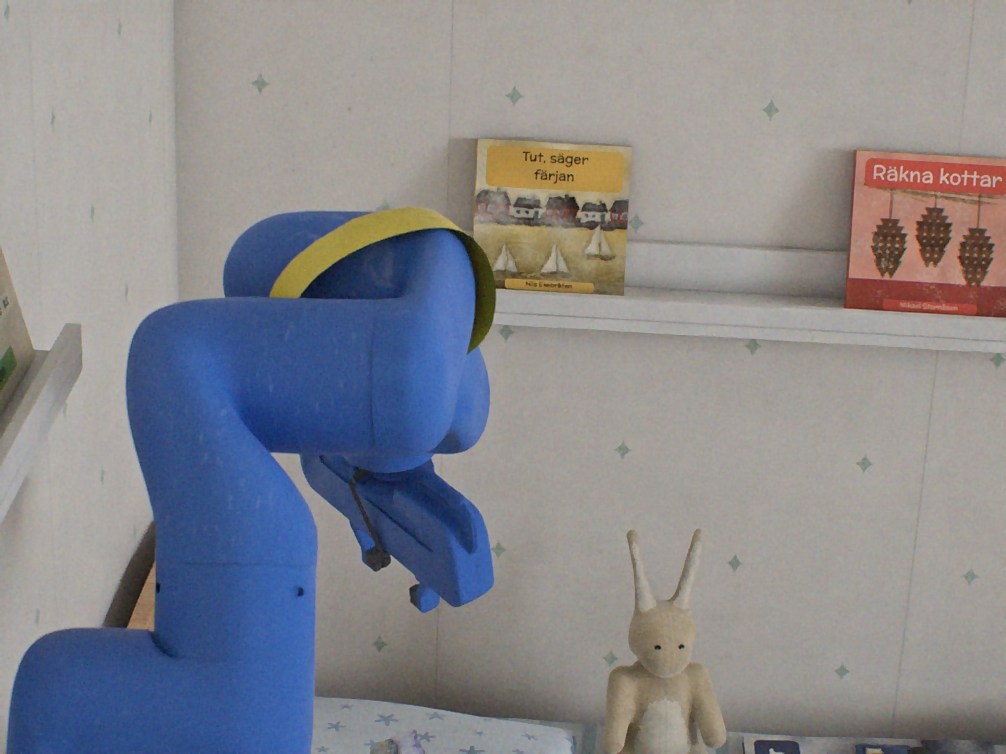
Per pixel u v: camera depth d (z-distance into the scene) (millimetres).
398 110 2565
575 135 2564
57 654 1251
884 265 2543
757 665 2810
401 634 2824
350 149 2586
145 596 2389
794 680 2815
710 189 2578
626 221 2555
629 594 2783
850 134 2543
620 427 2698
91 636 1265
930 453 2686
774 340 2644
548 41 2524
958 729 2829
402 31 2529
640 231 2603
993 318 2516
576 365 2671
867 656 2796
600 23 2512
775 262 2593
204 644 1245
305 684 1268
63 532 2165
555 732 2664
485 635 2817
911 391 2657
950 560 2739
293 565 1261
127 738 1234
